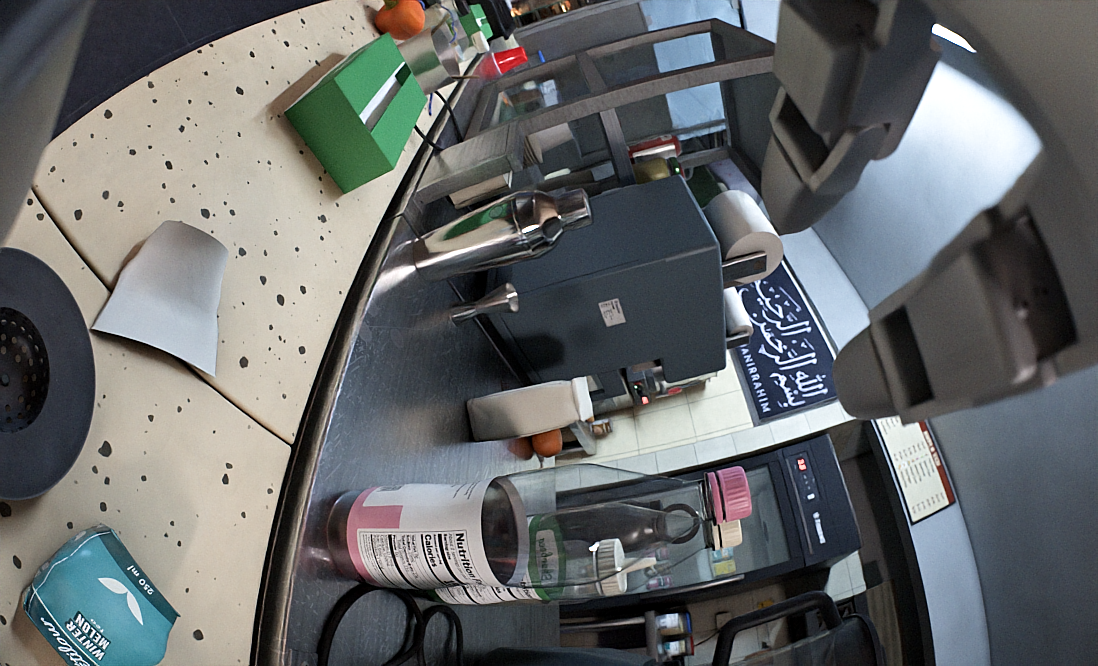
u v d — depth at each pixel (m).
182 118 0.216
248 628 0.181
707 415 2.041
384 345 0.409
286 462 0.272
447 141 0.711
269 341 0.287
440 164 0.584
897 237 1.513
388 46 0.439
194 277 0.204
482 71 1.106
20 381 0.086
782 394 1.945
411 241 0.512
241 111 0.280
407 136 0.450
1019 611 0.526
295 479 0.276
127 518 0.135
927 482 1.299
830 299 2.154
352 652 0.235
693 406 2.104
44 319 0.095
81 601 0.071
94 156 0.142
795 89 0.067
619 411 2.253
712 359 0.757
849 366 0.083
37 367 0.097
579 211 0.463
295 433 0.290
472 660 0.368
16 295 0.078
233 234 0.267
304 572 0.231
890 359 0.068
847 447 1.952
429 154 0.626
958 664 0.686
